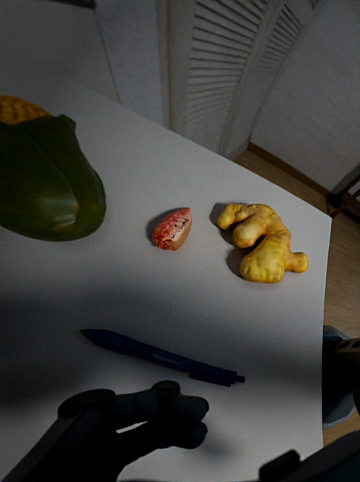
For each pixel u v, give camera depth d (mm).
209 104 275
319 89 668
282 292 183
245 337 134
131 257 67
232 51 187
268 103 690
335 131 968
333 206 1592
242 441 87
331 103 767
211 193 140
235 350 122
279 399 132
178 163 108
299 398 147
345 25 343
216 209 143
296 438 122
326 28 349
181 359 77
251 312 147
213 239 135
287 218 223
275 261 155
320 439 139
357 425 898
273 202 211
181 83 144
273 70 424
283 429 119
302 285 207
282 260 165
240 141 731
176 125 213
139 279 71
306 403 150
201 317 108
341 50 459
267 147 1000
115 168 55
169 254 96
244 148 912
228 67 221
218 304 124
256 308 153
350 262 1480
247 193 181
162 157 92
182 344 87
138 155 71
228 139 561
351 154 1159
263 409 116
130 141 62
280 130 896
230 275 141
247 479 70
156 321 75
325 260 253
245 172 184
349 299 1308
